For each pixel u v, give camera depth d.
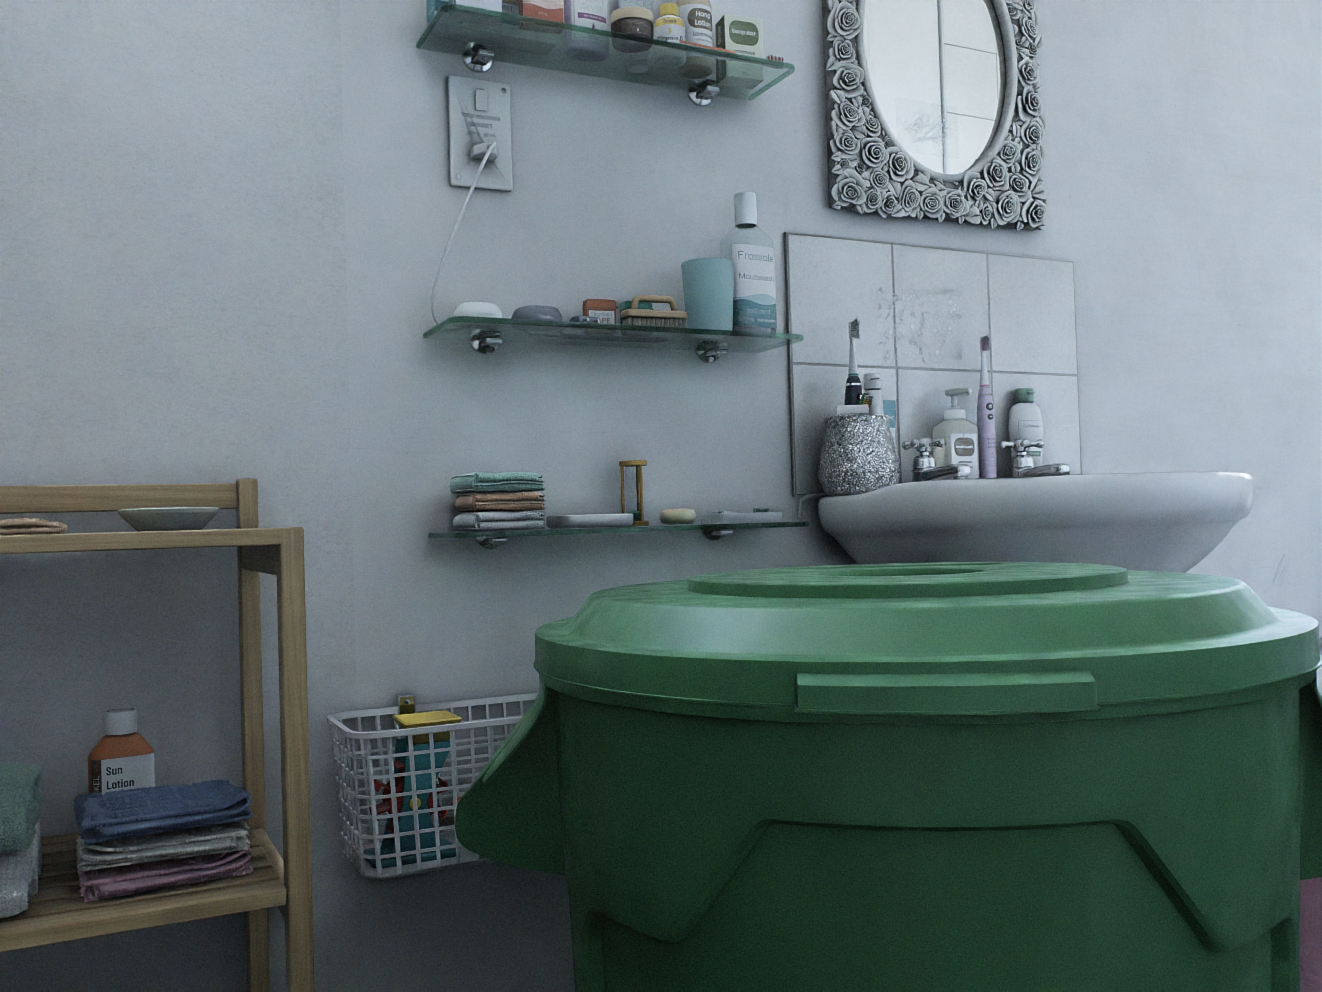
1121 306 2.082
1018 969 0.666
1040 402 1.976
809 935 0.689
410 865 1.346
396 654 1.480
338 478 1.455
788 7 1.781
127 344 1.351
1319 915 1.515
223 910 1.034
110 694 1.331
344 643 1.451
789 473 1.755
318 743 1.433
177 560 1.368
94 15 1.347
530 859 0.897
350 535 1.459
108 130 1.350
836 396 1.787
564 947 1.569
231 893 1.047
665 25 1.583
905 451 1.843
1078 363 2.030
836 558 1.788
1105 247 2.069
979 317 1.921
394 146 1.500
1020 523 1.452
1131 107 2.110
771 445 1.742
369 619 1.466
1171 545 1.490
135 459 1.351
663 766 0.727
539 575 1.570
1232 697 0.675
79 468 1.325
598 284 1.623
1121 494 1.424
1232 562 2.192
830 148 1.797
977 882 0.665
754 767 0.686
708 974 0.728
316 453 1.444
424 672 1.495
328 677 1.441
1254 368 2.239
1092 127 2.064
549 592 1.576
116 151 1.353
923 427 1.861
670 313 1.529
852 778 0.662
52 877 1.112
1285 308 2.286
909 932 0.671
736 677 0.677
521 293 1.571
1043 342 1.983
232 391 1.402
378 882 1.460
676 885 0.723
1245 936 0.699
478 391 1.540
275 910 1.404
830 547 1.784
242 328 1.409
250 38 1.424
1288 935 0.765
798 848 0.691
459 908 1.506
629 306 1.574
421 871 1.317
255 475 1.410
